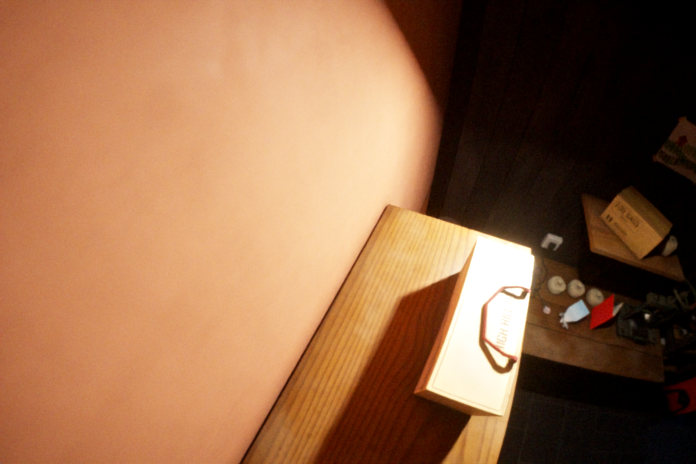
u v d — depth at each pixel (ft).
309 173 0.736
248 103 0.443
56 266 0.182
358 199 1.190
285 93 0.529
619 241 2.496
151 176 0.303
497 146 3.285
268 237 0.636
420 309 1.226
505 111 2.909
